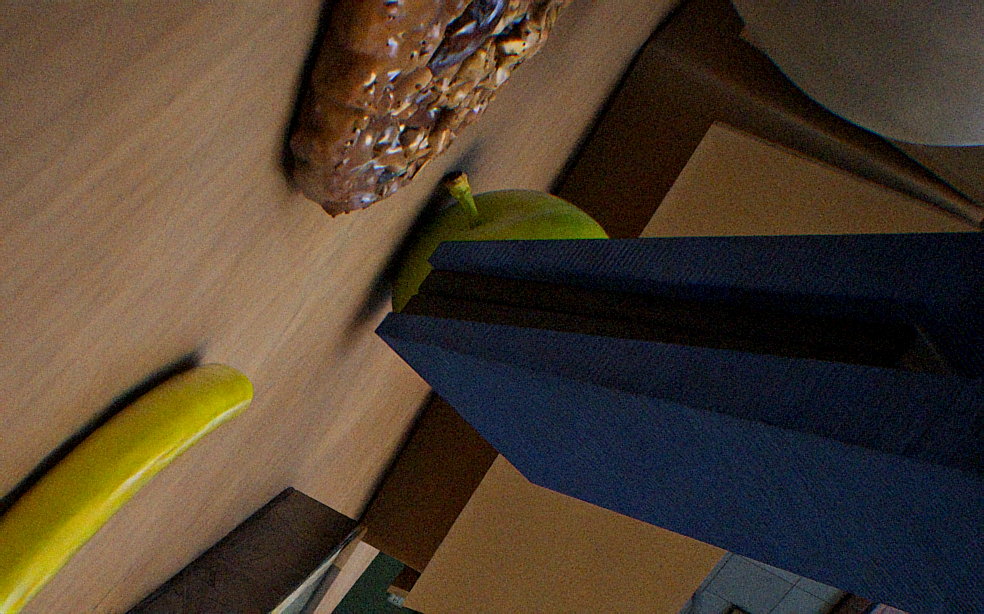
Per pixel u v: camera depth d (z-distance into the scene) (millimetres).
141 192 185
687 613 4618
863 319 99
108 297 198
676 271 106
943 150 475
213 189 208
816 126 475
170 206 197
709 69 477
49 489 213
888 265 97
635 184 498
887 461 91
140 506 279
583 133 481
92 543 265
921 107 316
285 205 242
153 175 185
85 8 144
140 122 172
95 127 163
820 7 310
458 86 228
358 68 207
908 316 96
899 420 91
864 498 97
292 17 194
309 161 221
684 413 101
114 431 223
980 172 477
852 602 4630
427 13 203
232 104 194
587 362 106
